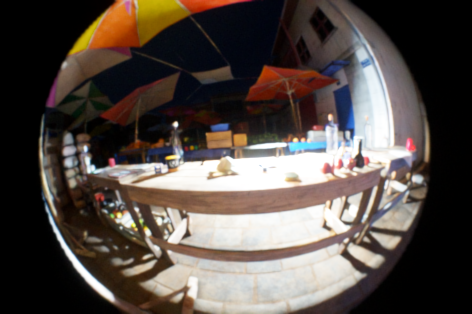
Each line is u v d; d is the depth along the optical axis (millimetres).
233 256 483
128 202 550
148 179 552
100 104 1868
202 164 812
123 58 947
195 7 560
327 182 363
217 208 436
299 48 3063
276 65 6006
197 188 433
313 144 1842
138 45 867
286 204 408
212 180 514
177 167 687
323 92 2668
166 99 3449
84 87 813
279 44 4303
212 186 447
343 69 1510
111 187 560
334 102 2302
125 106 2053
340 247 498
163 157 2748
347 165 406
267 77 2130
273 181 443
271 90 3163
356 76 1217
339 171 422
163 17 556
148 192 465
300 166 593
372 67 663
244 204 422
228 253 490
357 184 363
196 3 490
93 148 4276
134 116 2897
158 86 2337
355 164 379
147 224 543
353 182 364
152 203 474
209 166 783
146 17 421
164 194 454
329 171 383
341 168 405
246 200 419
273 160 805
